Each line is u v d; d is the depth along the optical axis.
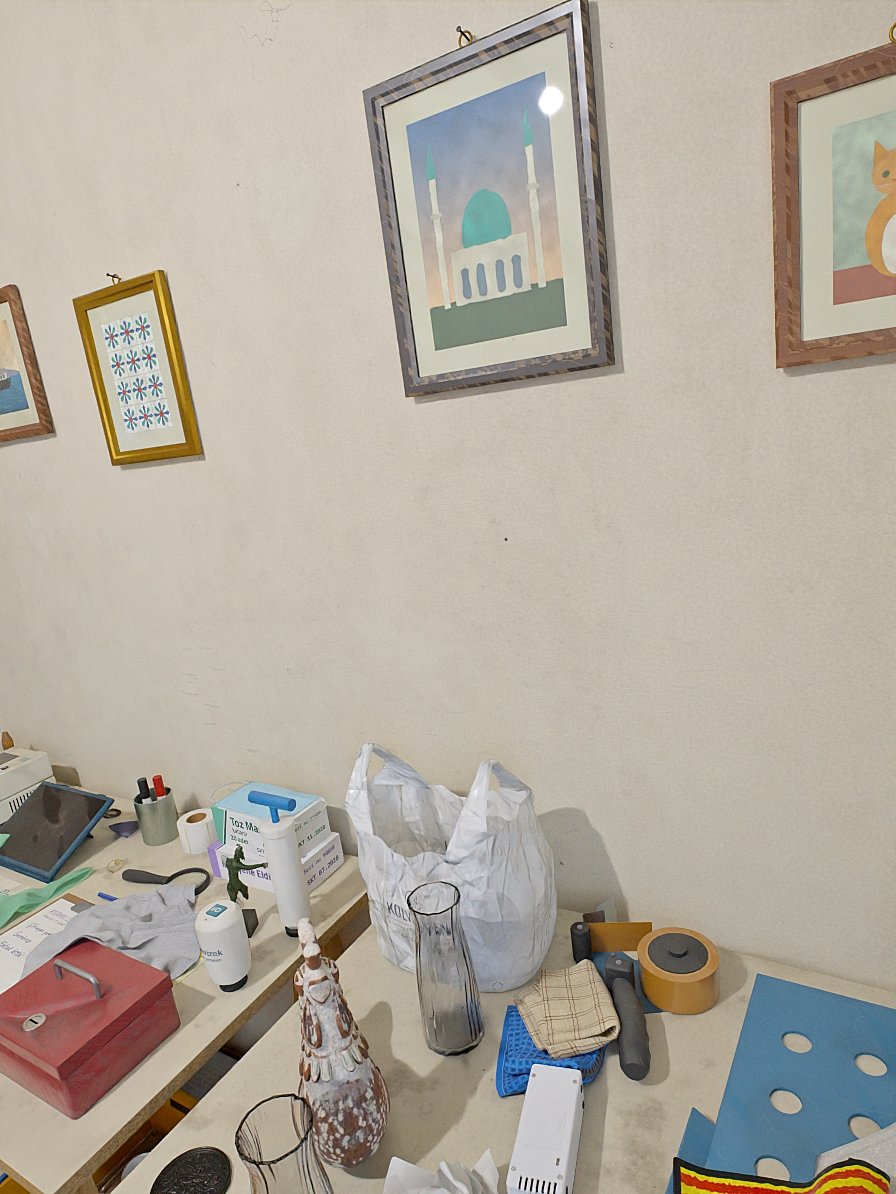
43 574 1.736
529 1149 0.768
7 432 1.617
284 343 1.187
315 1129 0.772
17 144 1.377
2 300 1.501
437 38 0.931
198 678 1.543
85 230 1.348
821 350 0.793
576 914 1.177
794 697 0.931
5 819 1.717
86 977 1.008
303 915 1.205
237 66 1.090
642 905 1.134
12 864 1.531
